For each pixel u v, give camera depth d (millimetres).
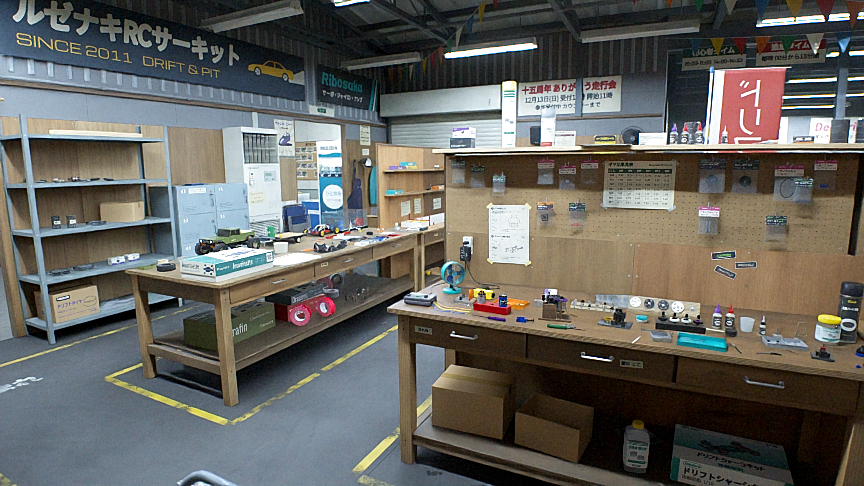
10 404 2659
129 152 4513
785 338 1575
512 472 2094
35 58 3693
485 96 7390
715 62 6203
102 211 4145
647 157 2052
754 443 1826
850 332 1547
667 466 1859
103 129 4275
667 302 1896
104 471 2077
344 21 6984
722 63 6168
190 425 2483
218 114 5410
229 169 5494
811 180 1742
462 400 2123
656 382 1623
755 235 1908
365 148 8120
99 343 3654
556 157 2230
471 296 2132
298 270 3128
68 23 3889
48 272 3856
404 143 8499
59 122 3936
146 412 2610
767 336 1598
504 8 6365
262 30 5898
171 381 3005
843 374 1336
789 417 1940
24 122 3346
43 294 3539
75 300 3820
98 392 2837
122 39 4317
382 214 4865
